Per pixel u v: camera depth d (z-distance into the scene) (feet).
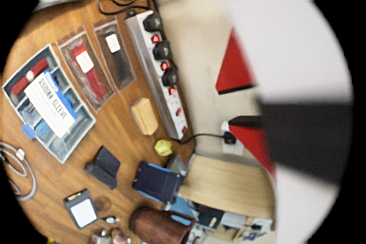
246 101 1.669
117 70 1.120
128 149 1.331
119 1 0.960
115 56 1.071
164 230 1.234
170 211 1.606
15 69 0.463
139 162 1.472
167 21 1.440
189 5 1.226
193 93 1.957
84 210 0.912
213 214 3.350
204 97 1.919
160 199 1.230
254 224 1.864
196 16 1.282
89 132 0.983
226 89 0.199
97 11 0.834
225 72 0.179
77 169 0.906
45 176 0.684
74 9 0.679
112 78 1.094
